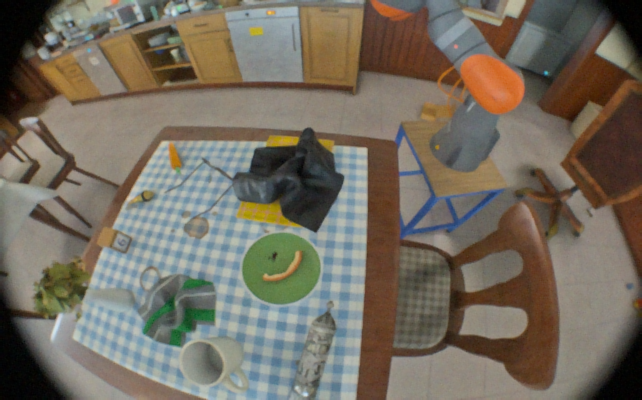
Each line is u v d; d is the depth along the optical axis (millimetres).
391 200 513
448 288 646
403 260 698
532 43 2466
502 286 475
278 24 1424
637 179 579
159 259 420
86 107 2205
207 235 458
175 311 357
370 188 531
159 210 488
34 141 1871
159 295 355
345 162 573
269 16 1364
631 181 614
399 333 570
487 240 550
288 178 447
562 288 1001
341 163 571
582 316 878
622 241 1141
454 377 804
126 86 2022
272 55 1684
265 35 1515
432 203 801
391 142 618
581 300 937
